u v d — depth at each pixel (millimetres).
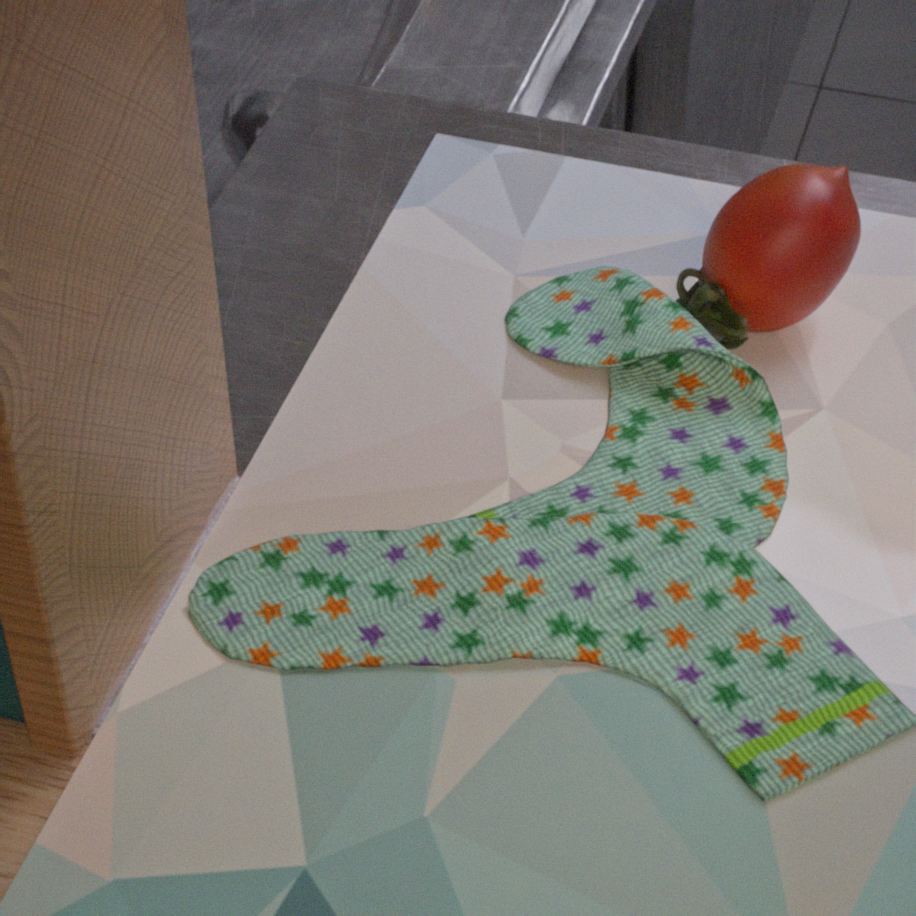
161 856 651
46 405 600
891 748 681
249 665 709
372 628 717
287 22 1283
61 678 655
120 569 683
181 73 646
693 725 689
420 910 636
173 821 661
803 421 798
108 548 669
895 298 853
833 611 726
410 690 701
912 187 911
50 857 651
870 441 790
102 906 638
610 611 720
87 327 617
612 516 752
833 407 804
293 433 795
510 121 951
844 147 2704
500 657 706
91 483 645
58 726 671
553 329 833
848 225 801
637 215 896
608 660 705
